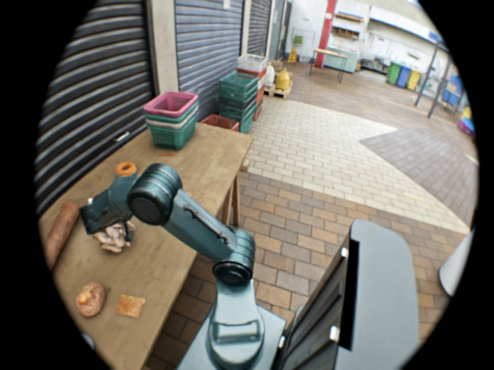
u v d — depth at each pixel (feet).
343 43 28.704
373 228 0.822
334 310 0.642
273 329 1.550
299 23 28.901
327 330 0.629
